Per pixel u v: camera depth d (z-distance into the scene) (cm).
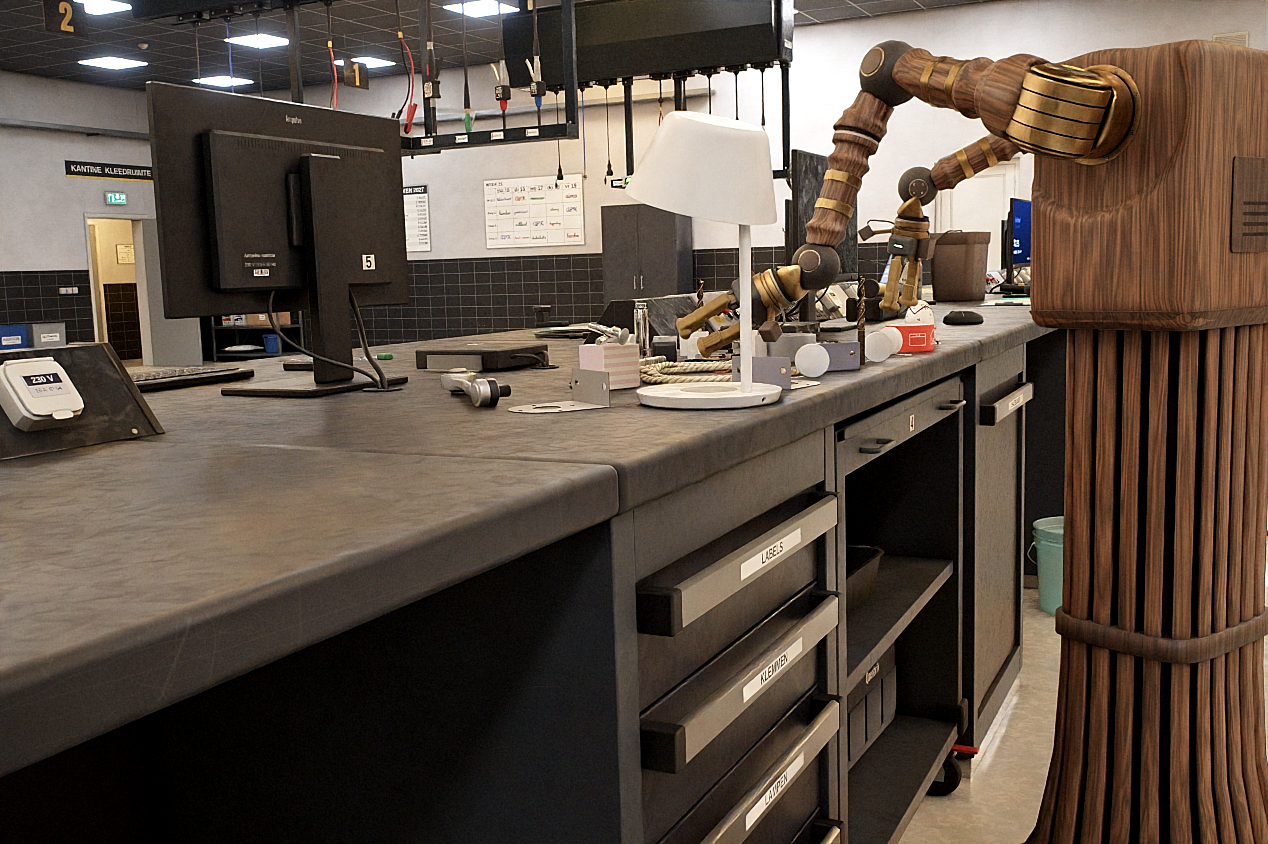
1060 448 419.3
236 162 174.5
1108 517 163.3
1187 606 157.9
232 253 174.3
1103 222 155.0
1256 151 153.4
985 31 1288.3
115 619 63.5
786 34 964.6
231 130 176.9
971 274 496.0
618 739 113.6
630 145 1047.7
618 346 177.2
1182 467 155.6
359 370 185.8
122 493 101.8
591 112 1508.8
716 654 138.9
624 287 1465.2
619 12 1002.1
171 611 64.8
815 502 164.6
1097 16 1237.9
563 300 1560.5
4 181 1513.8
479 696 120.2
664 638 124.6
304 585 72.6
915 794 229.7
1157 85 148.5
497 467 109.4
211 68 1537.9
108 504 96.9
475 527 88.7
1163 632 161.3
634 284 1453.6
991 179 1314.6
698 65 988.3
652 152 148.8
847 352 196.2
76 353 139.7
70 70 1521.3
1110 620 165.2
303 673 130.4
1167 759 162.7
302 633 72.5
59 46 1367.2
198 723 138.7
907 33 1324.8
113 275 1872.7
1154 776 161.7
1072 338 166.4
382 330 1697.1
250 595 69.0
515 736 118.8
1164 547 160.0
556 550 113.9
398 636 123.8
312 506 93.4
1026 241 588.0
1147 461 160.3
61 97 1582.9
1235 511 161.1
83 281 1620.5
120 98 1665.8
